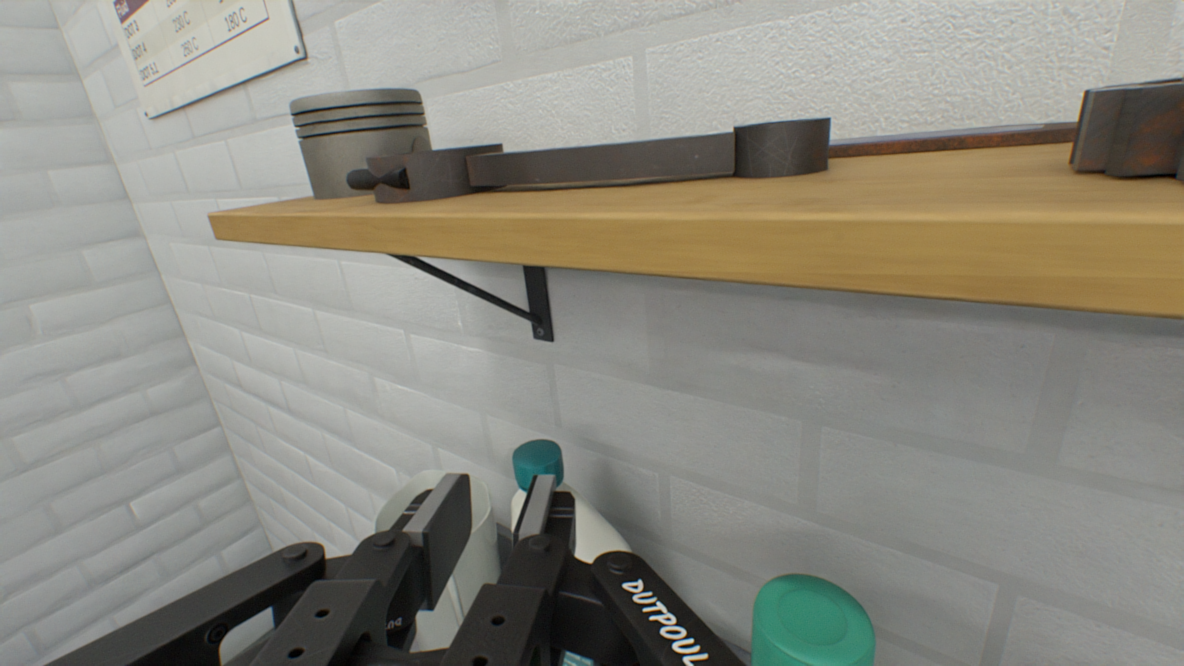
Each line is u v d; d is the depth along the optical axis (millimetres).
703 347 395
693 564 483
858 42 272
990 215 100
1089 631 302
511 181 237
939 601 351
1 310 1056
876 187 141
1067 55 229
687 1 316
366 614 95
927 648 370
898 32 261
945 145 203
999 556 318
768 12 293
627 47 351
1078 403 269
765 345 363
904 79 266
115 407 1220
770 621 294
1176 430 249
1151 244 88
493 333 544
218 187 853
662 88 344
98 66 1008
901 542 354
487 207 198
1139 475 264
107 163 1153
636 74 353
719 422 410
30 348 1095
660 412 443
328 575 118
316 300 776
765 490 406
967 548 328
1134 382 252
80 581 1212
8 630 1126
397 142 333
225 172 816
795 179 175
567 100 392
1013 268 100
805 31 285
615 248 155
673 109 345
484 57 426
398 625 119
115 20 857
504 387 566
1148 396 251
